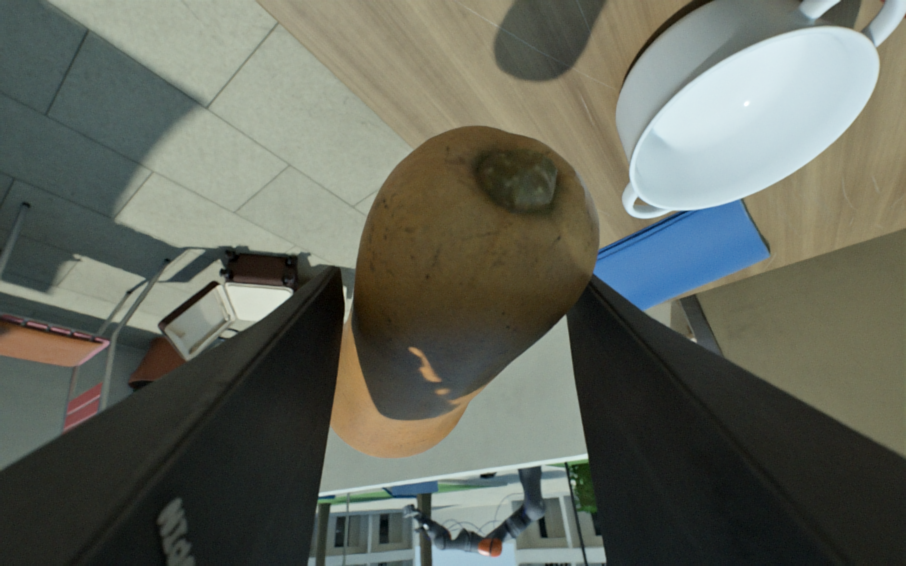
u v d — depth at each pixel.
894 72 0.288
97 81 1.141
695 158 0.312
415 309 0.067
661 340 0.062
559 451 1.756
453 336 0.068
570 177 0.072
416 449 0.134
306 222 1.715
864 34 0.206
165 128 1.284
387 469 2.316
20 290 2.030
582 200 0.069
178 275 2.000
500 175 0.062
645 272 0.499
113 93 1.174
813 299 0.570
